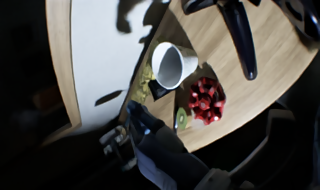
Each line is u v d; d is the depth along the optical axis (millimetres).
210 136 290
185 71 198
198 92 266
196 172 89
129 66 425
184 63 188
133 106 144
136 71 489
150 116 133
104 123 723
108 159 1540
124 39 299
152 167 113
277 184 426
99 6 174
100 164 1502
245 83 176
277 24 66
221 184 68
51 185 1068
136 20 266
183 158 100
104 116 637
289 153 331
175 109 367
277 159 459
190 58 211
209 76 245
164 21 284
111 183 2907
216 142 1046
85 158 1148
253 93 165
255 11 99
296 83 192
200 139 321
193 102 275
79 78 295
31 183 533
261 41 115
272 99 126
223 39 185
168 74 259
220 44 195
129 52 360
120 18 232
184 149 110
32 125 233
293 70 63
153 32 347
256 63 128
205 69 247
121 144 655
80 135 601
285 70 83
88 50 246
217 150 1055
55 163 631
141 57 427
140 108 140
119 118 759
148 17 279
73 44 202
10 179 256
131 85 564
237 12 85
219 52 204
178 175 93
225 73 209
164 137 115
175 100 356
